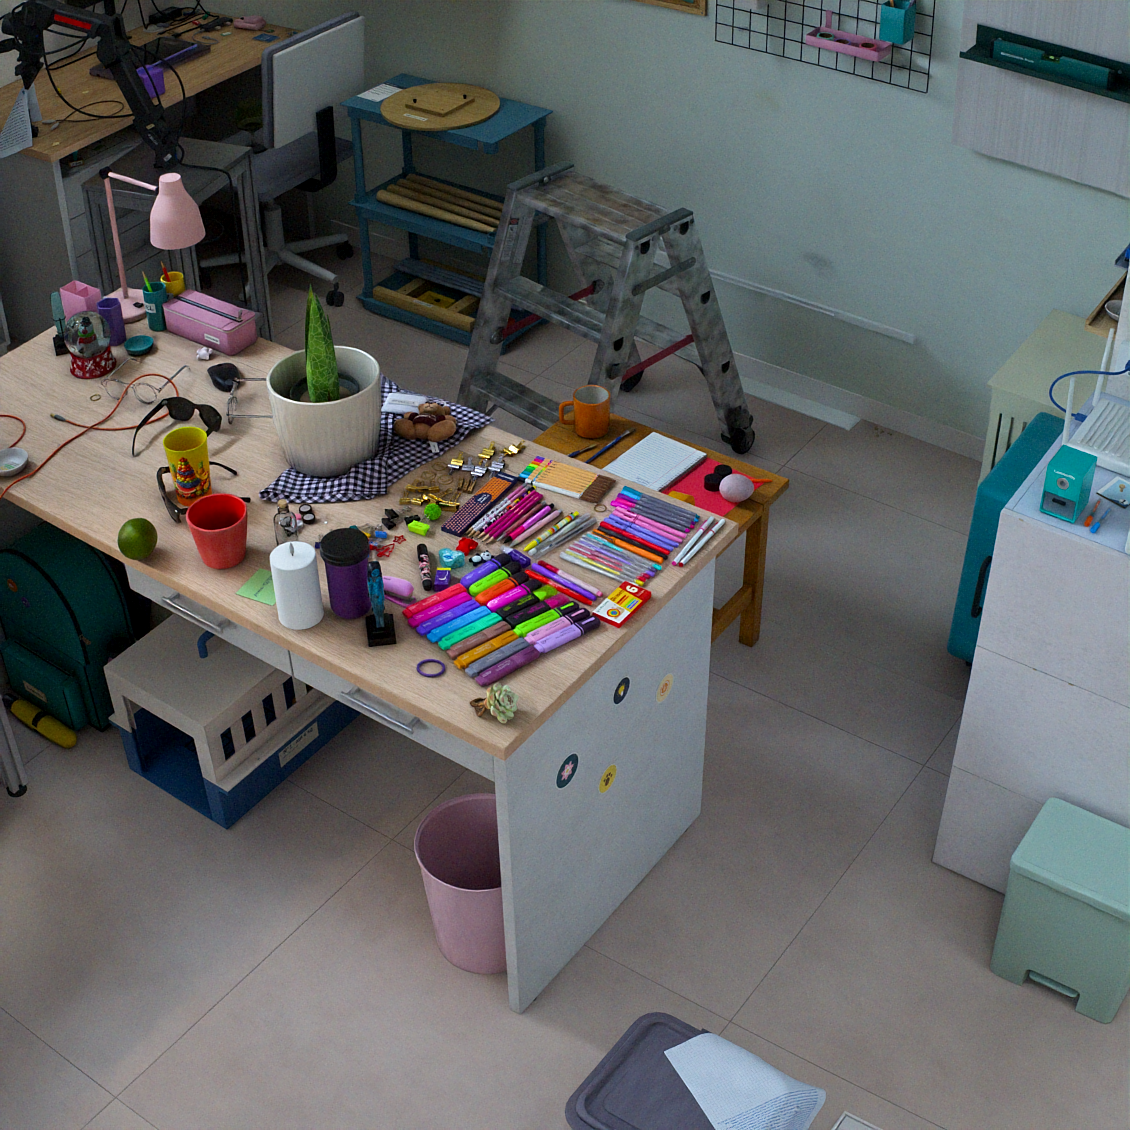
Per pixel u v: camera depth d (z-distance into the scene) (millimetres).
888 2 3712
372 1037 2896
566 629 2629
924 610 3836
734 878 3194
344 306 5026
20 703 3546
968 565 3417
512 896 2719
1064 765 2864
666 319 4731
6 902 3140
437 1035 2901
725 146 4287
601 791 2863
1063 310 3933
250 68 5112
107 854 3249
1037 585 2699
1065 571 2649
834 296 4335
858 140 4034
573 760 2721
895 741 3490
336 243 5370
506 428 4469
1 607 3523
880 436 4420
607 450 3582
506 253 3988
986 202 3907
